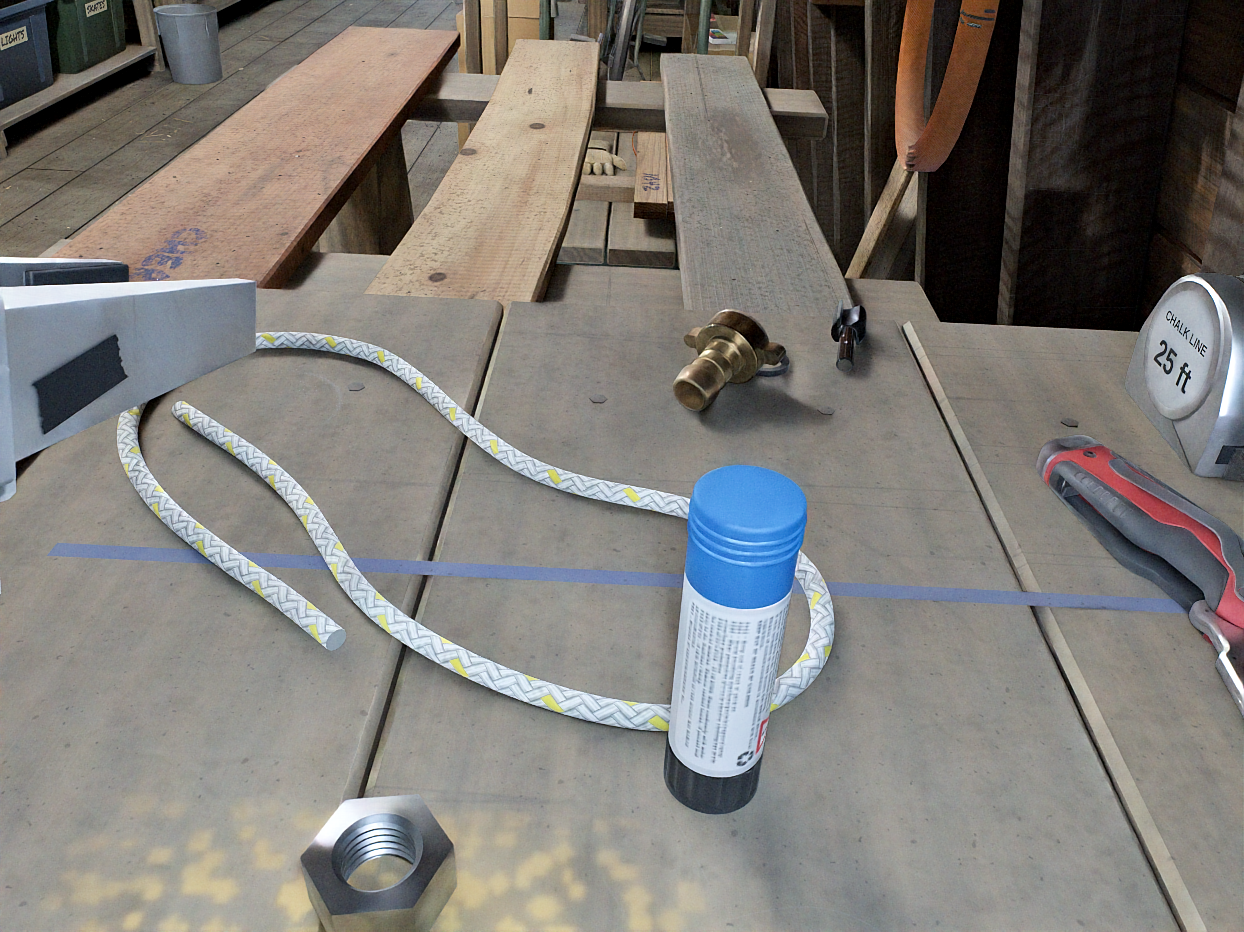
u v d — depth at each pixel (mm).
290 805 258
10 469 144
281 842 249
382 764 270
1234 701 302
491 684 289
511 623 317
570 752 276
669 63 1521
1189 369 406
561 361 465
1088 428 433
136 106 3814
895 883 246
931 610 330
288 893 237
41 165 3205
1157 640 323
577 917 235
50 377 172
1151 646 320
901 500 382
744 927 235
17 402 165
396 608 313
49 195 2993
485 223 936
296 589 327
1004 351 492
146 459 385
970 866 251
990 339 502
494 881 242
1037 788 272
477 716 285
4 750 269
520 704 289
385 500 369
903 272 1679
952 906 241
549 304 516
